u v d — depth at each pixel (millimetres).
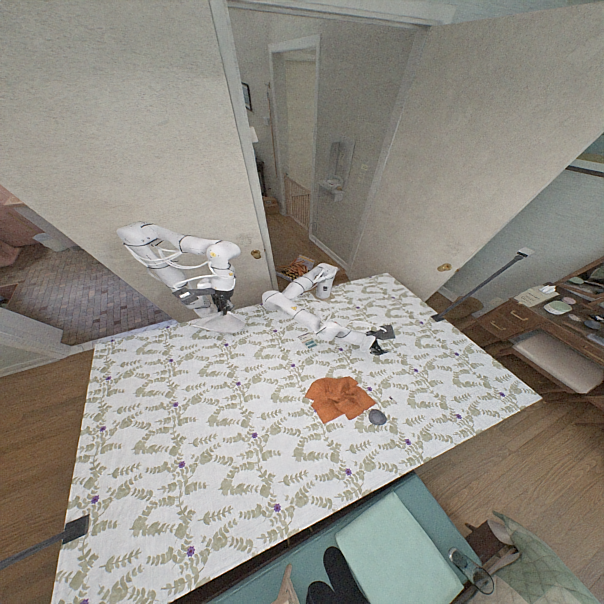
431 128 1084
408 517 840
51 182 823
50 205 886
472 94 900
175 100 728
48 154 754
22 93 629
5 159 735
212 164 924
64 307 2152
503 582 751
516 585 729
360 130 1584
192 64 671
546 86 738
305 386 1016
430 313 1355
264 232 1479
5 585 984
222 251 627
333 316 1321
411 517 841
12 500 1179
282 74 2193
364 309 1367
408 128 1175
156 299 1571
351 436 877
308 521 706
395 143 1276
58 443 1364
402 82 1131
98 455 816
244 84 2744
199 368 1068
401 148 1260
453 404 973
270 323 1273
